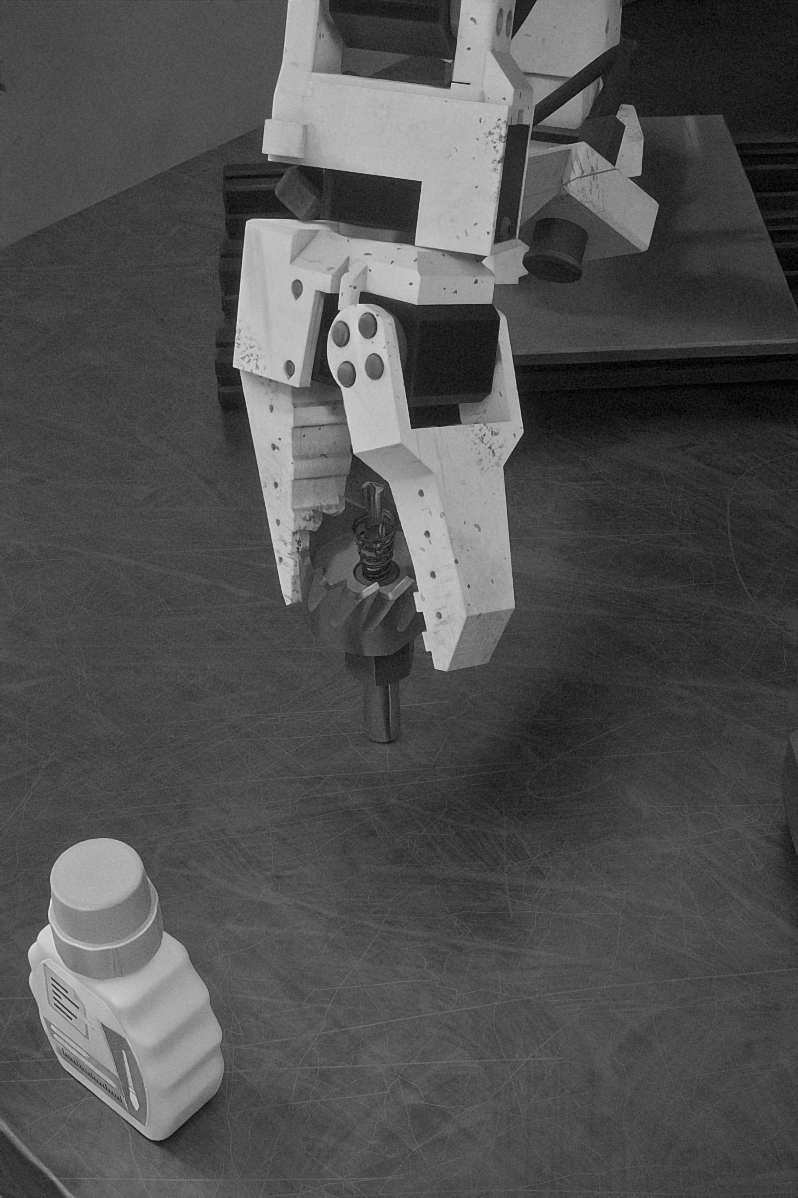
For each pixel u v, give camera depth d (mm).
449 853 493
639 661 545
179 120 1018
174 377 656
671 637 553
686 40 846
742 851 491
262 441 496
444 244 452
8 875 490
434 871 488
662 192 692
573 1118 433
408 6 440
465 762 517
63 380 656
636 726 526
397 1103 436
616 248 523
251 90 1046
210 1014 415
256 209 723
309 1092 439
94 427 635
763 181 722
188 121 1023
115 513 600
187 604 567
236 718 531
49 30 927
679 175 702
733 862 489
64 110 958
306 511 496
